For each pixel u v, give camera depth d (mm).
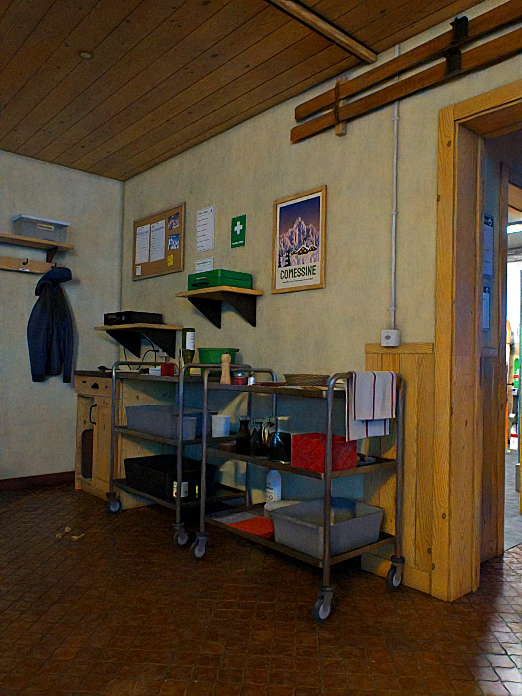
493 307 2834
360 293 2678
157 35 2531
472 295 2397
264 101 3148
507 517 3568
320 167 2909
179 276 3924
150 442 3682
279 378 3097
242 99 3129
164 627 2000
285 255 3086
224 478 3450
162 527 3190
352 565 2655
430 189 2403
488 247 2772
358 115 2724
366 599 2273
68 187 4309
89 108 3285
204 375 2714
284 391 2271
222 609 2155
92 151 3965
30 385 4110
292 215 3053
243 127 3420
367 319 2641
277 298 3131
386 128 2593
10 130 3639
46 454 4188
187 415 3149
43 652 1810
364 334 2652
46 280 4060
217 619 2071
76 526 3178
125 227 4582
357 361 2679
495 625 2070
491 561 2751
